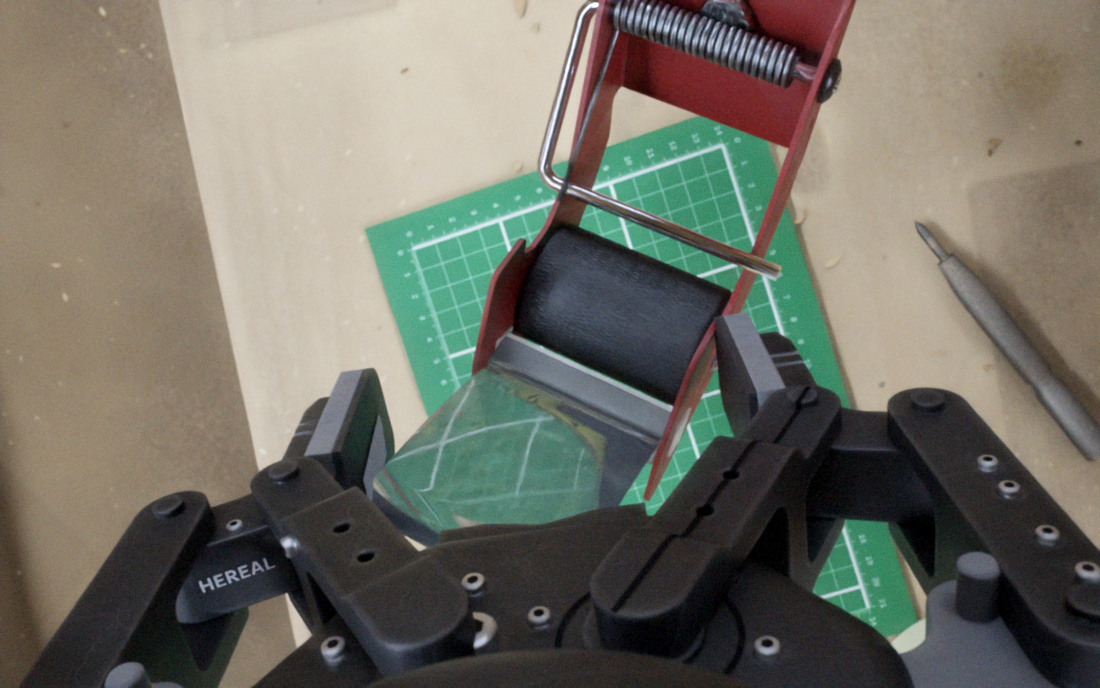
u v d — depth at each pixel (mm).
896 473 149
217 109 416
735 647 109
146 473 1332
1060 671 104
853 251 401
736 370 173
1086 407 399
